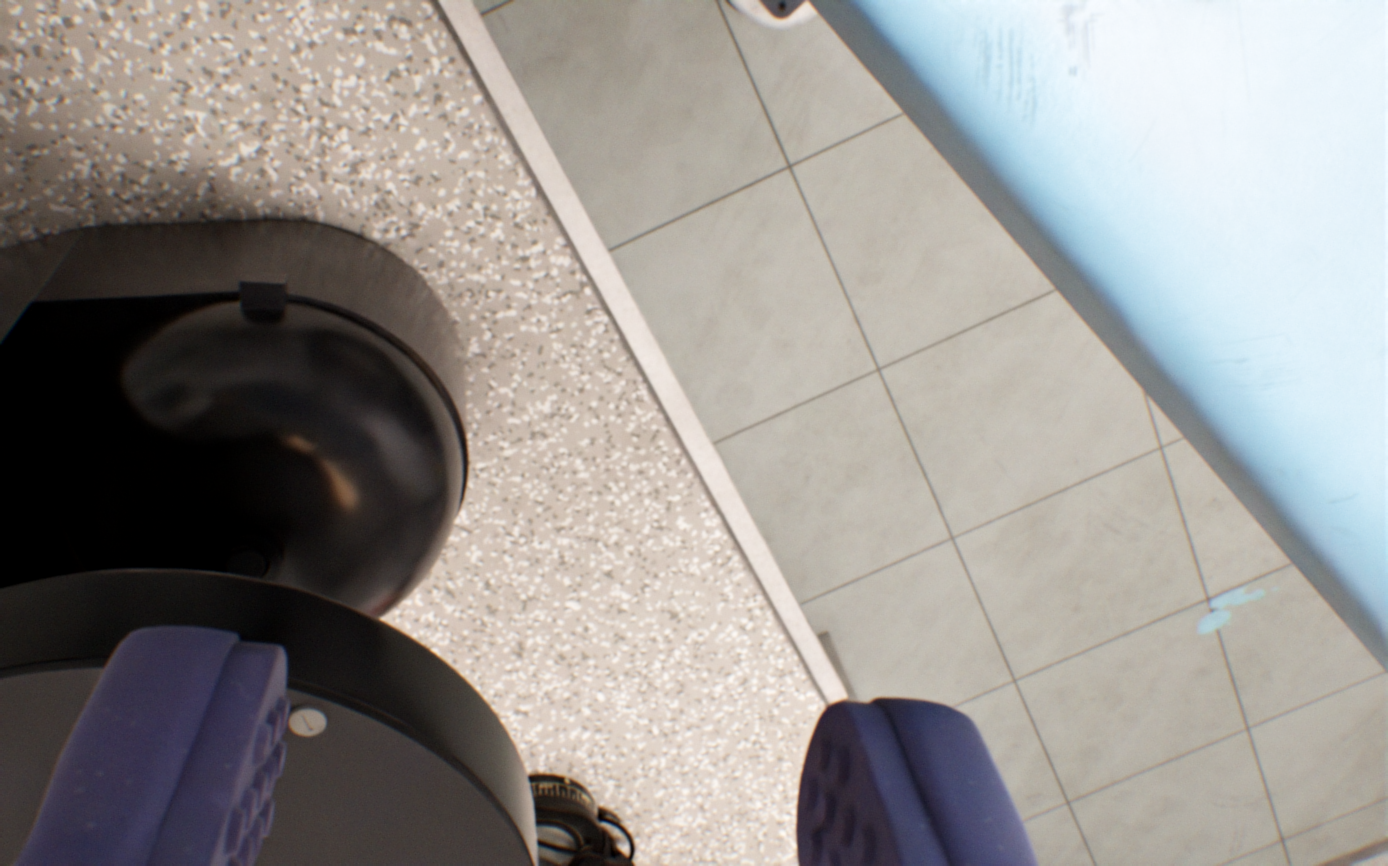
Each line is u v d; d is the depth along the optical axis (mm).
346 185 499
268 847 268
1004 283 1579
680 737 666
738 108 1423
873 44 108
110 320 432
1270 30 99
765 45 1393
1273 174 105
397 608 600
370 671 266
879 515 1726
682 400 1436
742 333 1562
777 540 1723
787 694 661
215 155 486
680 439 597
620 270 1499
